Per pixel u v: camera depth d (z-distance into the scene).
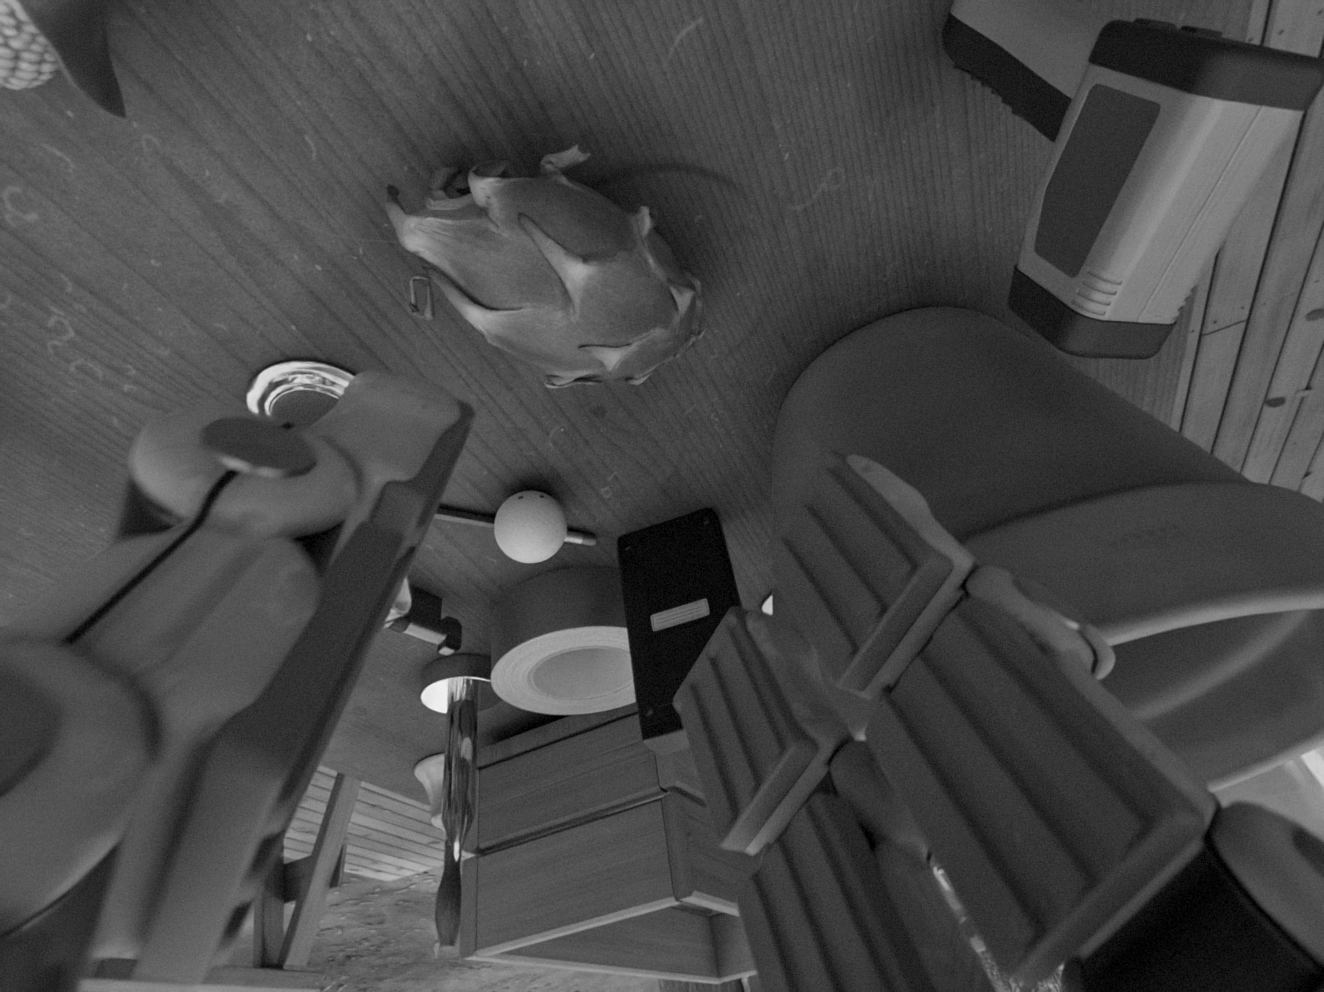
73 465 0.376
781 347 0.383
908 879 0.068
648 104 0.281
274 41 0.249
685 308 0.284
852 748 0.083
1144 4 0.279
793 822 0.075
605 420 0.405
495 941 0.572
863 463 0.089
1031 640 0.066
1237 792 3.451
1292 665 0.316
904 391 0.317
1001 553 0.226
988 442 0.271
